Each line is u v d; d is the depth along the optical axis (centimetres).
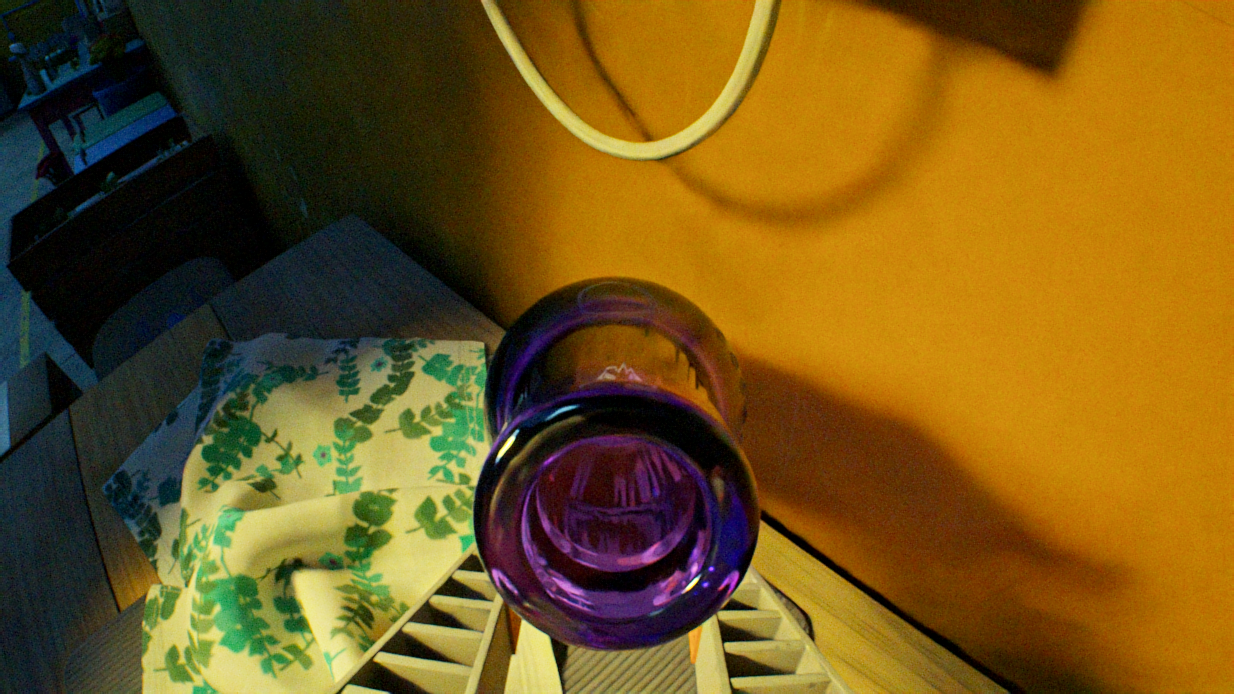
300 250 45.8
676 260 25.2
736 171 19.8
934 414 19.6
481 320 40.2
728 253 22.7
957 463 20.0
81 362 134.6
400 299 41.5
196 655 18.3
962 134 13.1
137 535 26.3
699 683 10.4
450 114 30.6
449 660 9.6
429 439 32.4
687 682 24.0
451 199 36.9
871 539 26.8
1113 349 12.7
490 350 38.3
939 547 23.3
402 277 43.3
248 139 77.2
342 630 19.4
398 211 45.2
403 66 30.9
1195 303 10.0
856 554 28.5
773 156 18.3
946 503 21.5
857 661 24.8
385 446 31.8
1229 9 6.0
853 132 15.6
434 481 30.5
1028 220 13.0
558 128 25.1
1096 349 13.2
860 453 23.9
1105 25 8.4
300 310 40.5
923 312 17.6
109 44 119.0
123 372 35.4
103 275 78.0
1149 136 9.1
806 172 17.7
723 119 13.5
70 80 127.3
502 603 10.4
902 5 11.9
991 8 10.3
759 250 21.4
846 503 26.6
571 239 29.9
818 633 25.9
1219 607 12.5
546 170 27.7
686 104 19.4
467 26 24.6
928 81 12.9
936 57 12.2
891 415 21.3
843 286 19.5
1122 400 13.2
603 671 24.3
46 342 140.0
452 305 41.2
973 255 15.0
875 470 23.8
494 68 25.4
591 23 19.7
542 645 24.3
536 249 33.0
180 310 76.1
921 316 17.7
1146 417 12.7
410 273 43.6
